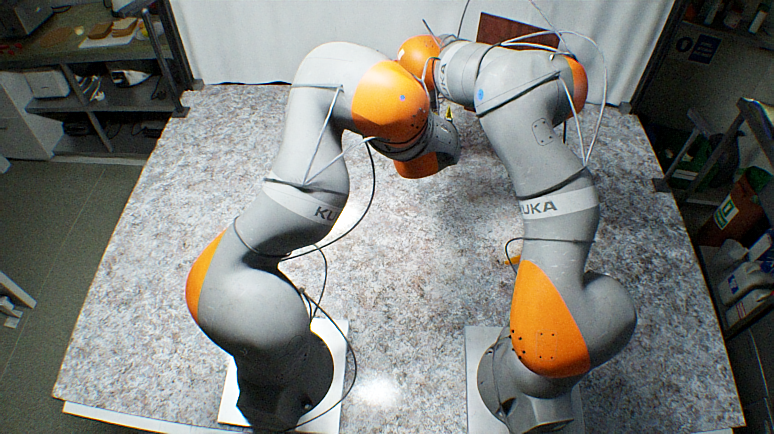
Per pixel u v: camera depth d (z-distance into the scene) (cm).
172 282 120.1
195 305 71.0
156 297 117.1
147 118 248.6
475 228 134.1
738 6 176.1
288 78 173.4
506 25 134.4
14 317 191.0
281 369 75.4
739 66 217.6
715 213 215.1
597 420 99.9
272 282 71.4
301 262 125.5
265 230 68.3
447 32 153.8
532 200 71.1
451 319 116.2
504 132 68.6
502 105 66.9
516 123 66.9
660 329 114.4
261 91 171.9
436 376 106.9
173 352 107.9
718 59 217.3
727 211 203.4
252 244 69.4
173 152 150.9
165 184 141.9
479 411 100.2
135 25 187.8
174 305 115.9
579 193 67.9
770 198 160.2
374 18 151.9
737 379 164.7
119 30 180.3
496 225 135.0
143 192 139.7
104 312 113.3
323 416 98.8
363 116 65.0
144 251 125.9
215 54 164.5
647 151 158.1
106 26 185.1
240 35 156.3
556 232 68.9
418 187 143.2
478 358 108.2
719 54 214.6
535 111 66.6
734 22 178.5
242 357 70.0
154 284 119.5
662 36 142.6
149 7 195.3
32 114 224.4
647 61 156.3
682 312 117.5
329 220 70.4
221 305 67.9
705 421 97.9
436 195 141.4
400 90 63.9
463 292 121.1
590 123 166.0
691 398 102.0
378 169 147.5
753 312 159.7
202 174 144.8
